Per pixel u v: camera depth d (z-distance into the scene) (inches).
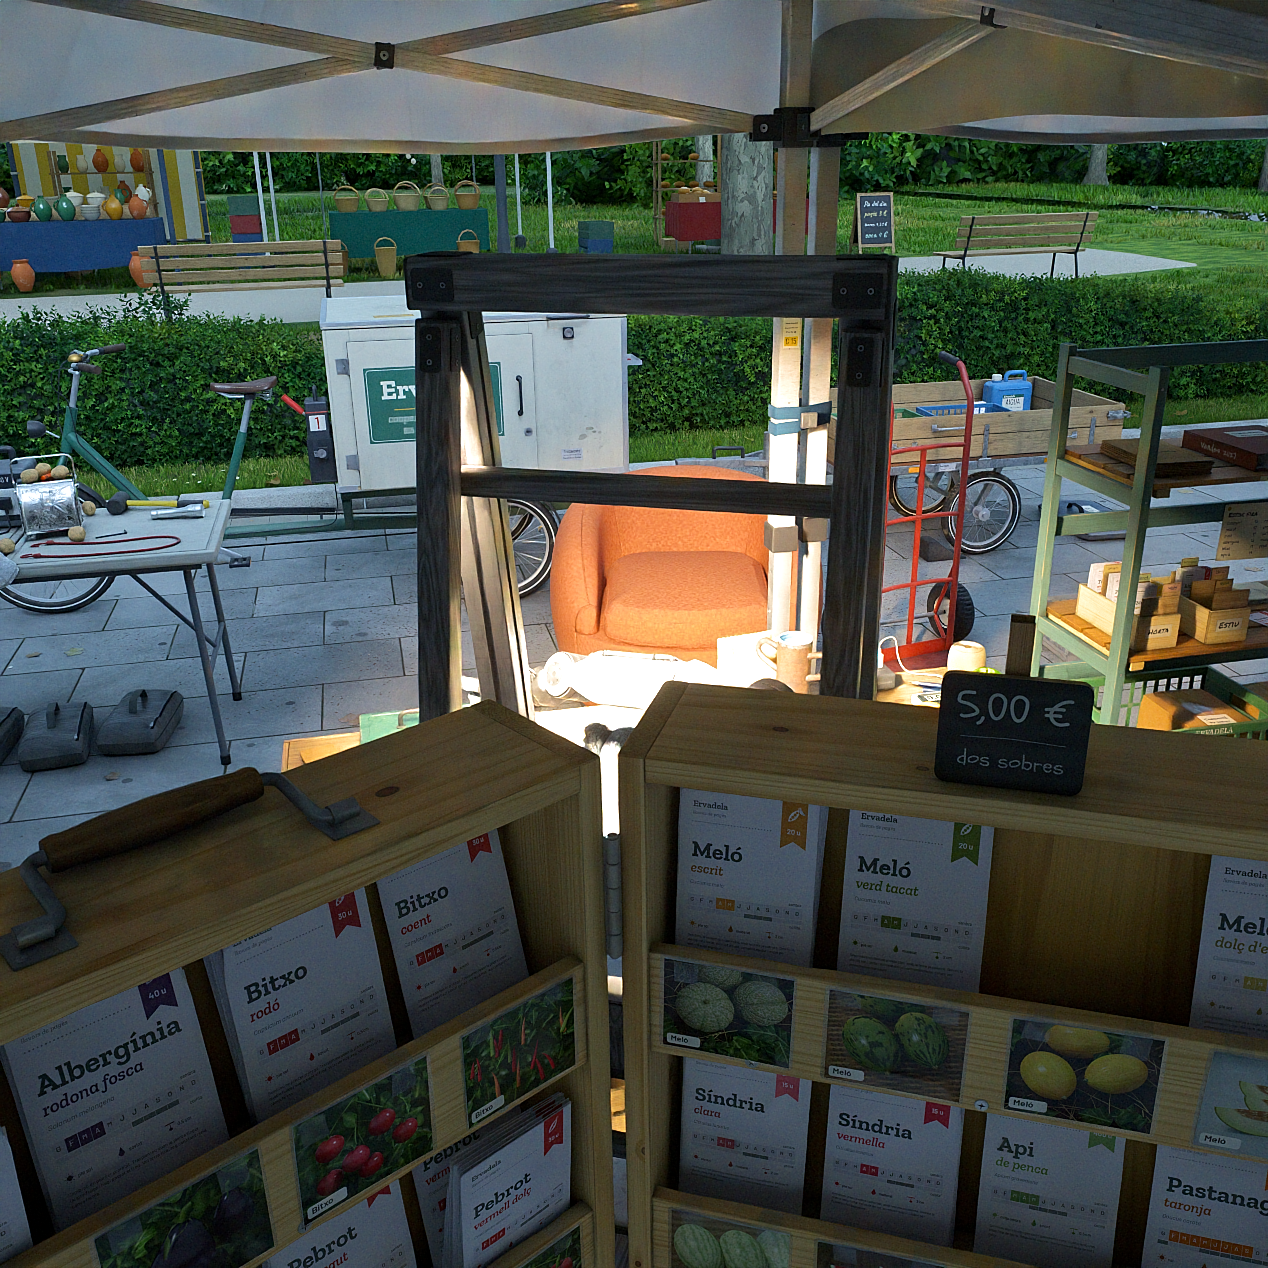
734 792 21.88
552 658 74.45
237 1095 21.84
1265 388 345.86
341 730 162.93
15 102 78.48
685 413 303.80
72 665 185.15
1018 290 315.69
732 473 177.96
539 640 191.97
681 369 301.31
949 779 21.06
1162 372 87.55
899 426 212.57
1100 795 20.62
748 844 24.06
